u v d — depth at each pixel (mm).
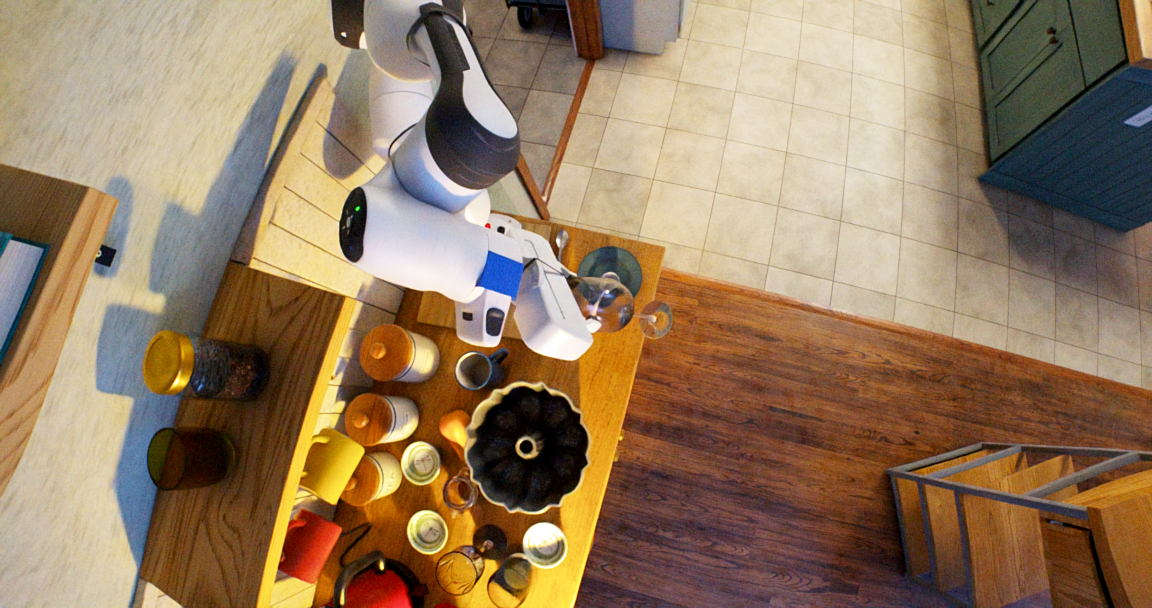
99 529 416
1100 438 1521
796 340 1799
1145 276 1655
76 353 377
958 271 1788
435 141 375
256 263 609
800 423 1719
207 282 541
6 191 238
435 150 380
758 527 1642
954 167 1904
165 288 479
